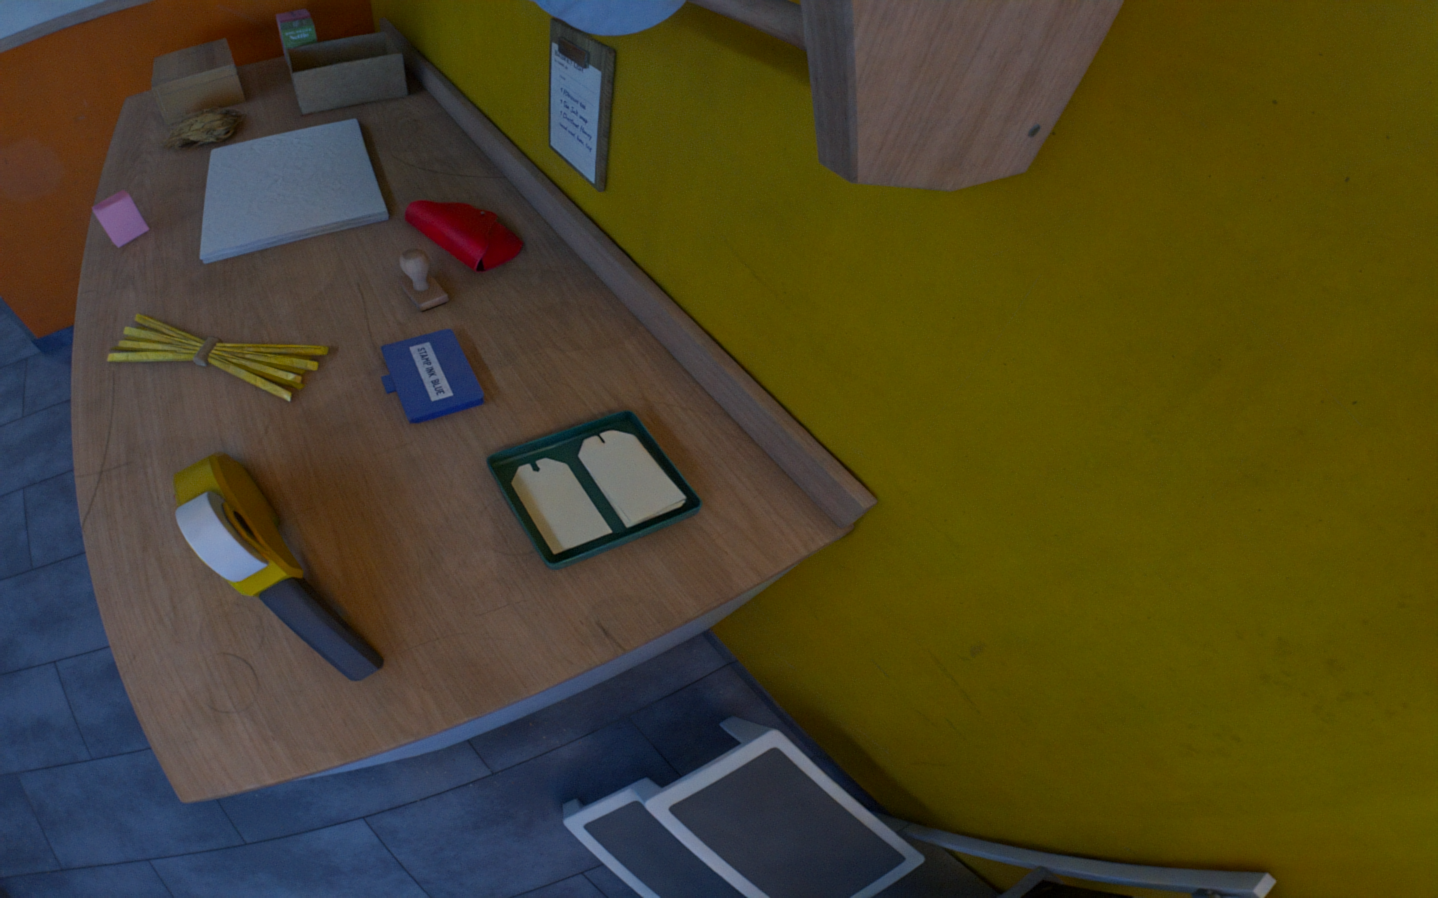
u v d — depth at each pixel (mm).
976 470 369
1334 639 177
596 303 669
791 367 496
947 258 325
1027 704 404
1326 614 183
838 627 636
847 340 425
